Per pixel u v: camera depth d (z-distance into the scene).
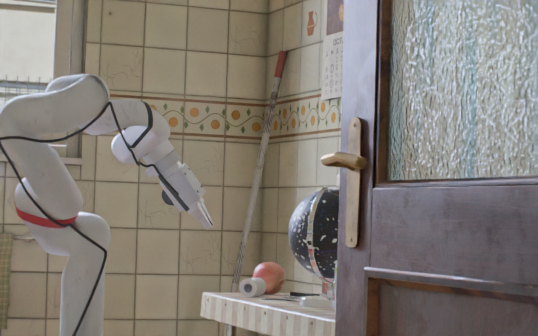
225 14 4.206
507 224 1.510
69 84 2.584
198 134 4.159
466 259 1.596
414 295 1.740
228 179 4.196
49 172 2.533
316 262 2.676
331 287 2.733
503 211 1.520
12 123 2.524
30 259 3.932
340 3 3.697
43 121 2.483
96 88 2.569
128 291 4.053
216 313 2.971
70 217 2.602
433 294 1.691
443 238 1.653
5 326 3.822
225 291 4.182
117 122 2.656
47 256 3.955
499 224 1.527
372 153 1.857
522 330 1.486
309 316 2.479
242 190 4.214
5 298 3.827
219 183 4.183
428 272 1.686
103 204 4.028
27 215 2.633
